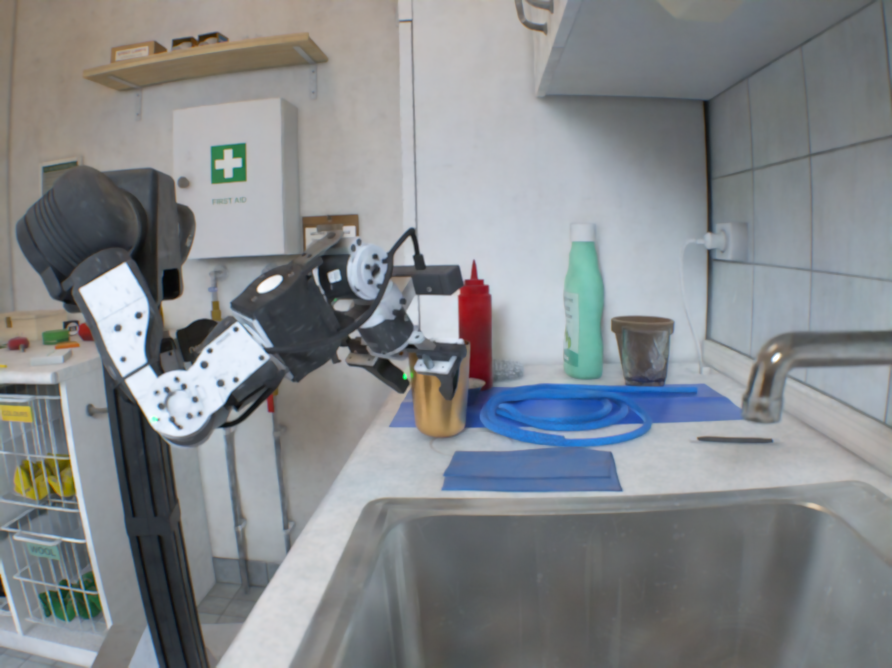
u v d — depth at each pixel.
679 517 0.524
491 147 1.141
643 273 1.154
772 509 0.516
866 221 0.599
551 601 0.541
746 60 0.807
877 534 0.421
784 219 0.818
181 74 1.693
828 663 0.435
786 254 0.819
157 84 1.759
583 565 0.535
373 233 1.781
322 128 1.745
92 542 1.312
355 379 1.850
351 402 1.862
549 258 1.164
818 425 0.697
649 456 0.662
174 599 0.755
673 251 1.143
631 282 1.159
